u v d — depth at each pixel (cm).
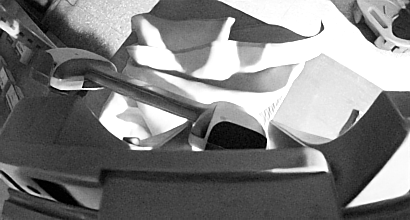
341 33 118.6
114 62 28.3
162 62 25.6
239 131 12.6
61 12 132.0
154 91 15.5
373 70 112.6
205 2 30.3
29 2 115.7
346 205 5.7
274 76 26.7
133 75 24.1
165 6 30.4
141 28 27.1
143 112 23.9
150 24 27.8
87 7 130.7
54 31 127.4
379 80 111.0
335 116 25.7
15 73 60.5
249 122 14.5
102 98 27.0
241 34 28.6
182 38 26.5
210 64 24.8
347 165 5.7
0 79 55.3
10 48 64.2
